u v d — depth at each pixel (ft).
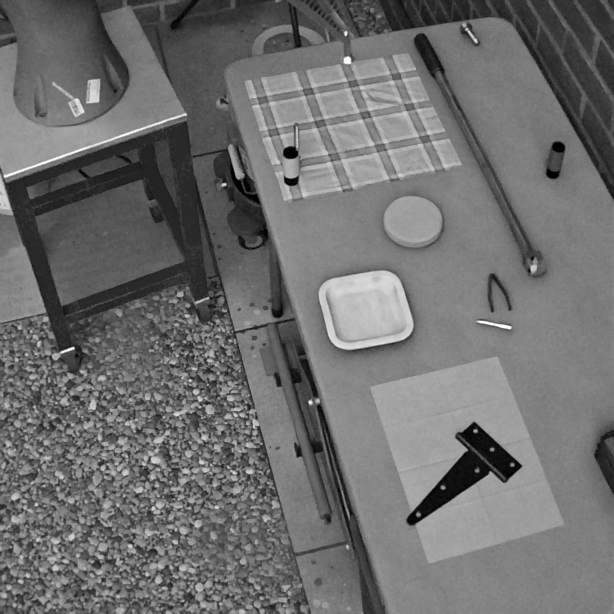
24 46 6.537
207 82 10.302
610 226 6.059
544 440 5.264
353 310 5.718
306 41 10.637
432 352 5.576
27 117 6.889
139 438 8.068
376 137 6.465
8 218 9.336
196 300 8.399
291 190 6.223
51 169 6.744
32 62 6.593
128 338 8.607
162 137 6.963
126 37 7.353
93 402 8.243
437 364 5.533
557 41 6.878
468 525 5.005
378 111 6.596
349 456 5.231
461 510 5.052
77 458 7.964
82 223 9.288
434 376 5.490
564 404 5.382
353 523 6.298
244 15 10.891
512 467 5.168
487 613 4.745
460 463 5.187
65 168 6.791
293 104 6.636
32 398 8.287
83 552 7.529
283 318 8.690
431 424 5.328
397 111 6.595
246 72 6.817
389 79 6.765
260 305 8.764
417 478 5.155
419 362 5.541
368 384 5.468
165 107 6.932
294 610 7.278
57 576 7.411
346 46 5.342
